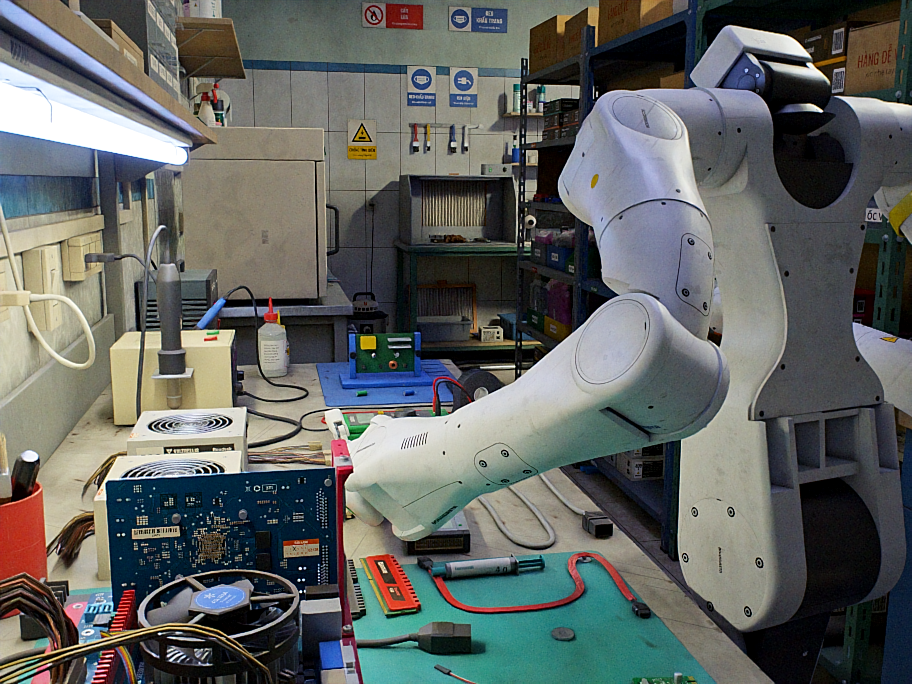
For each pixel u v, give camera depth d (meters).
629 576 0.941
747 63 0.946
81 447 1.380
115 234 1.854
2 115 0.495
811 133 1.026
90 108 0.745
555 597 0.887
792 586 0.917
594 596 0.890
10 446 1.131
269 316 1.873
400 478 0.813
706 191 0.959
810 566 0.926
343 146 6.271
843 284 0.966
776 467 0.941
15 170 1.274
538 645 0.795
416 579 0.925
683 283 0.680
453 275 6.588
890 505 0.978
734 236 0.958
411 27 6.216
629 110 0.829
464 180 6.231
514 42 6.381
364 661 0.766
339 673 0.538
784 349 0.934
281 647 0.513
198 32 2.812
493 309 6.693
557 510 1.130
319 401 1.682
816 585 0.933
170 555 0.602
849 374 0.975
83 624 0.622
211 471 1.044
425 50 6.268
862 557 0.958
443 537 0.993
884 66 2.019
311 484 0.613
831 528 0.949
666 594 0.900
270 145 2.822
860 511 0.975
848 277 0.968
